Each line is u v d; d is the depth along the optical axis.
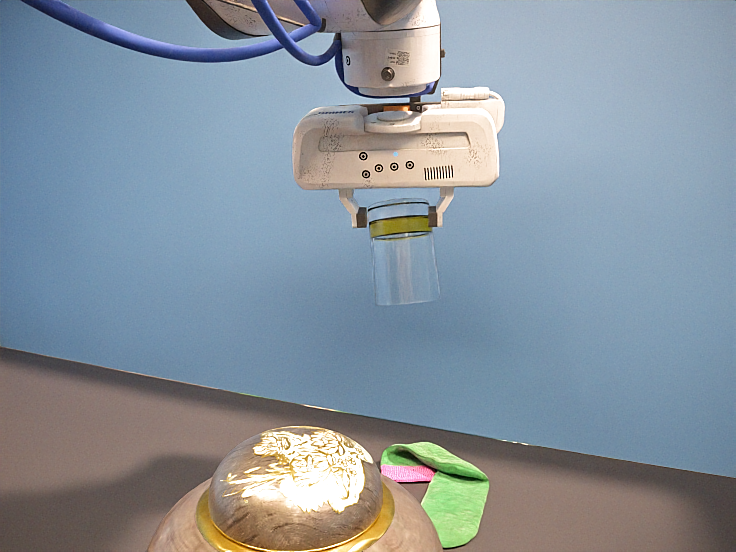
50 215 1.049
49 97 1.011
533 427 0.785
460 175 0.525
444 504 0.619
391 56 0.454
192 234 0.940
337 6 0.367
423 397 0.836
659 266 0.700
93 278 1.032
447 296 0.802
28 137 1.042
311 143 0.523
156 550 0.307
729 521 0.604
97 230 1.012
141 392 0.935
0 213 1.097
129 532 0.556
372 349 0.854
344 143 0.524
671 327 0.705
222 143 0.895
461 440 0.798
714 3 0.639
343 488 0.302
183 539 0.303
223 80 0.879
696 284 0.688
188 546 0.297
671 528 0.591
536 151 0.733
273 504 0.289
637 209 0.700
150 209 0.963
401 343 0.836
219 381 0.963
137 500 0.614
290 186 0.864
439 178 0.528
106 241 1.008
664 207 0.689
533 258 0.753
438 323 0.812
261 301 0.911
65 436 0.760
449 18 0.747
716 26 0.642
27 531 0.547
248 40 0.855
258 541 0.286
